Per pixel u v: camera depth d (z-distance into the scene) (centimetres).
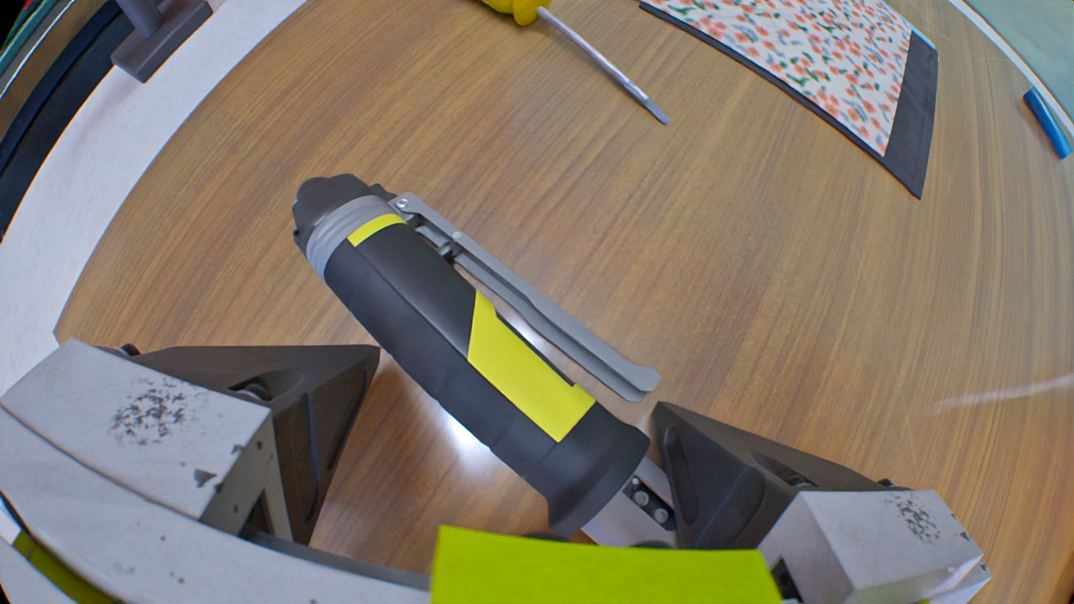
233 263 13.9
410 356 10.9
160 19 15.9
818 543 5.4
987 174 17.3
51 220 14.1
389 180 14.9
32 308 12.8
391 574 5.1
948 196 16.4
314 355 8.9
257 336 13.2
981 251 15.7
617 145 15.6
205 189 14.6
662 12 17.7
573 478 10.1
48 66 19.9
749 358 13.8
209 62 16.7
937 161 16.9
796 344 14.0
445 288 11.4
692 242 14.7
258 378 6.6
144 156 15.1
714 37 17.2
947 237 15.7
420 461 12.6
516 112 15.8
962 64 20.2
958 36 21.4
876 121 16.6
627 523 9.9
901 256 15.2
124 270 13.6
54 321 12.8
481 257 13.1
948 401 13.7
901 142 16.5
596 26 17.3
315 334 13.4
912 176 16.2
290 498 6.0
